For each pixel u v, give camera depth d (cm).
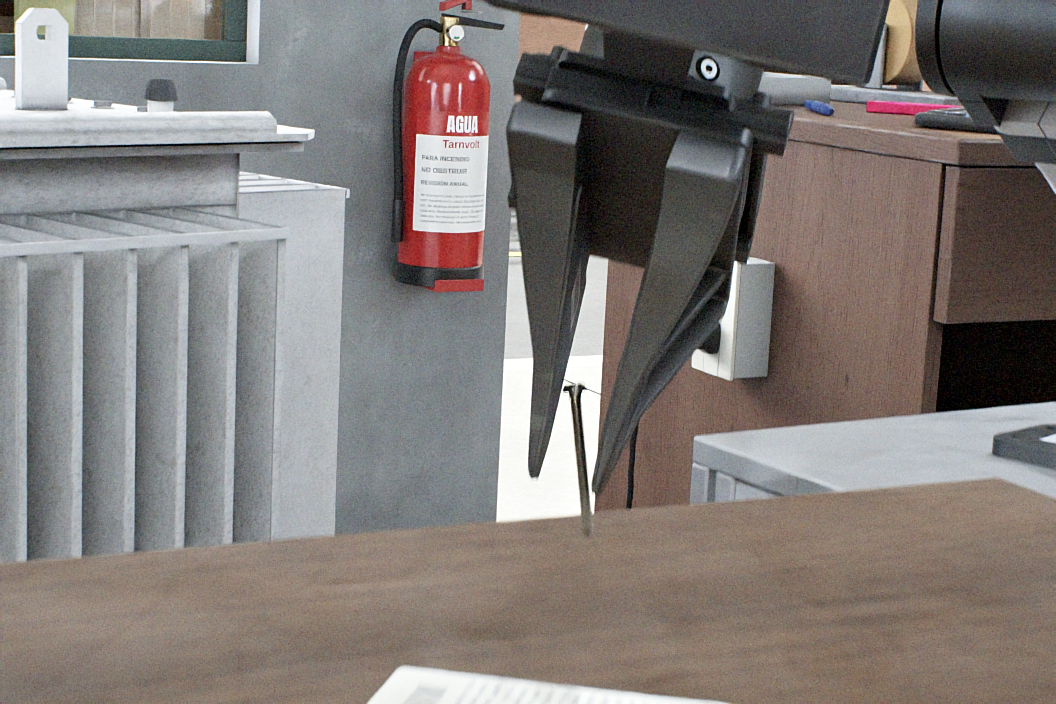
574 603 66.3
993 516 80.6
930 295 170.6
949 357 230.9
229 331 172.2
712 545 74.3
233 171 190.3
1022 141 89.7
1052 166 91.2
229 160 189.8
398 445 348.0
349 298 338.6
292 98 327.2
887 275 175.8
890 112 202.9
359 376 342.1
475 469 356.0
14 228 166.4
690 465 207.1
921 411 172.5
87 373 169.9
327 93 329.9
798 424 189.1
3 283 158.3
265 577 67.5
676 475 209.7
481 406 354.2
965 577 71.6
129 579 66.5
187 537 179.7
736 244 59.7
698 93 55.2
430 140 323.7
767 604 67.2
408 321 344.5
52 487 165.8
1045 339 216.0
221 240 169.5
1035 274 172.9
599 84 55.4
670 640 62.9
